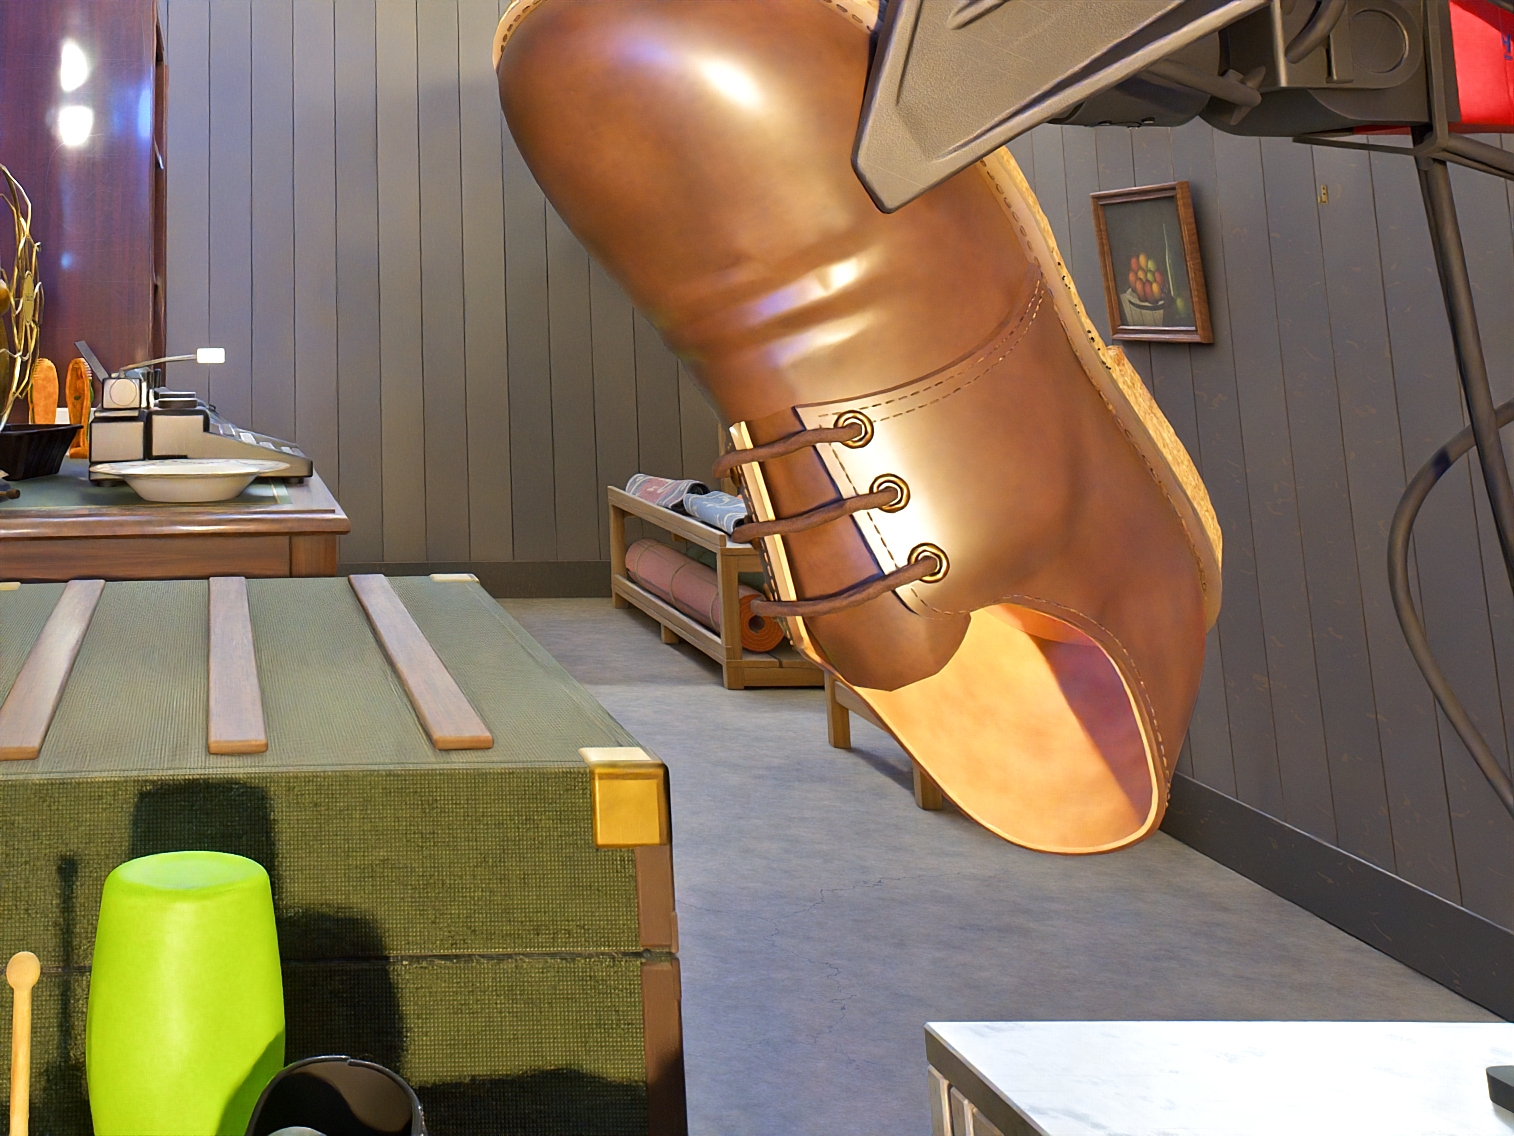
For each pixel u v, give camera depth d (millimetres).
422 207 7057
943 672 430
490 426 6951
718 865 3586
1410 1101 815
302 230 7018
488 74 7148
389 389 6949
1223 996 2974
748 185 369
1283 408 3427
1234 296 3575
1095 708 427
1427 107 740
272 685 1399
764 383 375
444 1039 1122
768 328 373
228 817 1133
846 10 378
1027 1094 808
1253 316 3514
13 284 2263
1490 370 2905
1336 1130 784
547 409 6973
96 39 3413
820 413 370
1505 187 2869
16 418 3304
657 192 376
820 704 5046
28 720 1251
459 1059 1121
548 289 7040
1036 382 378
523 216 7075
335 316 6977
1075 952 3150
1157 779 380
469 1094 1119
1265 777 3519
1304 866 3401
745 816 3929
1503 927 2920
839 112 368
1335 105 734
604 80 376
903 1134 2458
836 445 369
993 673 436
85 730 1257
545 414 6970
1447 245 755
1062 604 373
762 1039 2754
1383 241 3145
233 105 7073
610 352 7018
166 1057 711
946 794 407
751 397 377
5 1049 1108
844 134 368
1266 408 3479
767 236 370
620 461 6961
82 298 3342
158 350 4295
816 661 398
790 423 376
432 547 6874
